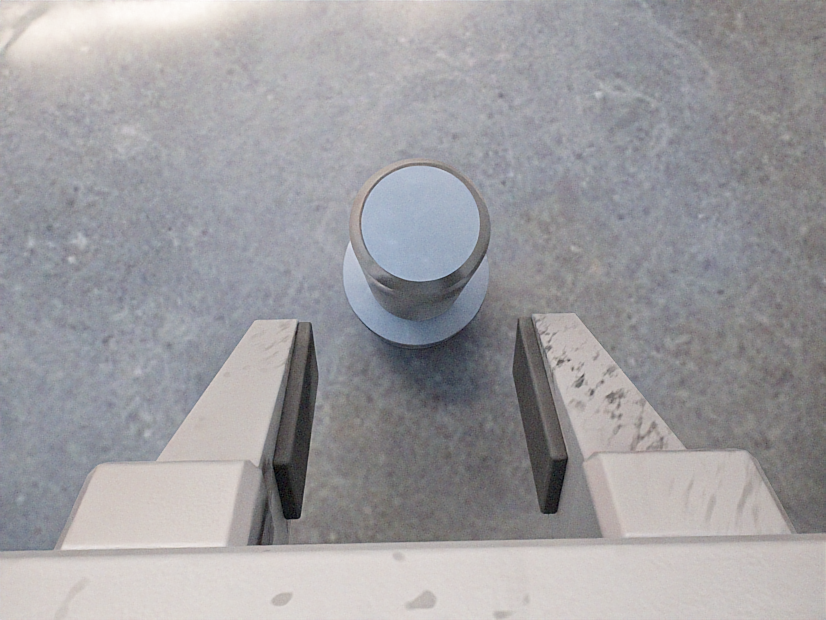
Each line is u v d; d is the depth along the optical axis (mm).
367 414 153
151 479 62
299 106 160
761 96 160
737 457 63
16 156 159
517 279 156
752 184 158
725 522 58
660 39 161
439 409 153
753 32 161
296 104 160
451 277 91
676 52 161
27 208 158
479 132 159
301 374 86
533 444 85
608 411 74
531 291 156
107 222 157
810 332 155
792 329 155
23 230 157
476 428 153
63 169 159
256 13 162
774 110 159
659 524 58
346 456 152
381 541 151
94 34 162
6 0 162
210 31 162
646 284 156
